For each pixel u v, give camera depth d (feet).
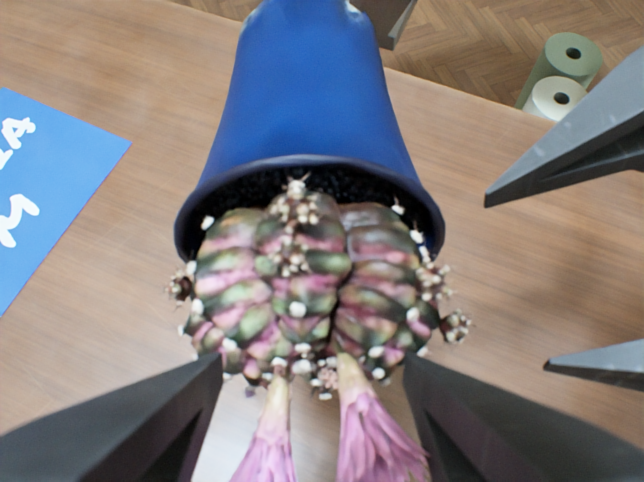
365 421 0.420
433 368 0.410
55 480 0.223
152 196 1.414
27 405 1.183
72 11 1.706
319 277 0.441
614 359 0.433
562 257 1.347
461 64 4.848
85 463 0.240
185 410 0.366
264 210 0.544
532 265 1.337
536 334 1.262
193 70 1.600
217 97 1.556
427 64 4.843
